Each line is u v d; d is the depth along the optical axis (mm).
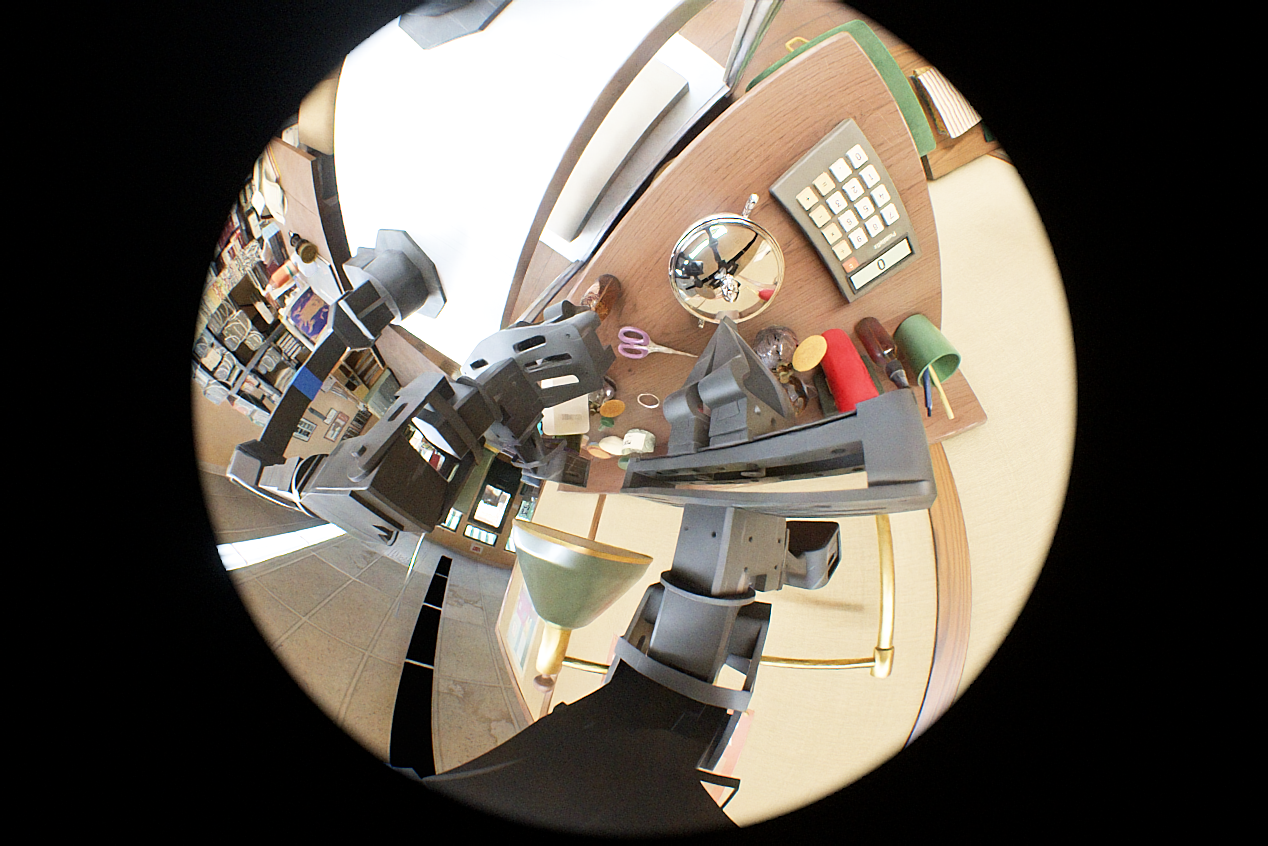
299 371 118
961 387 136
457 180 165
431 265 266
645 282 277
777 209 164
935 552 107
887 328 210
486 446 2751
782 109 87
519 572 1060
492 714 571
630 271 268
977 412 107
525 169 161
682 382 423
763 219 178
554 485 1321
